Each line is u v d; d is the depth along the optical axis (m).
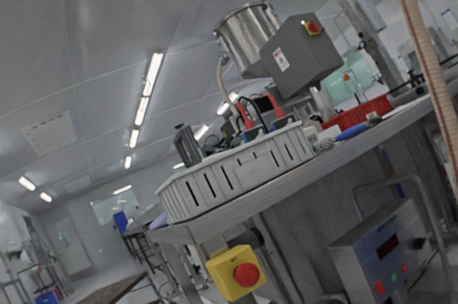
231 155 0.647
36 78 2.866
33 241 6.755
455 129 0.485
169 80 4.795
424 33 0.498
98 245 10.308
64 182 7.624
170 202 0.695
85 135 5.257
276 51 1.653
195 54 4.319
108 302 2.048
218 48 4.472
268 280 1.769
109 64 3.444
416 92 1.317
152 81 4.379
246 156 0.657
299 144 0.706
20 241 6.253
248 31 2.013
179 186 0.594
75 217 10.265
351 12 1.819
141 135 7.051
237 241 1.336
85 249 10.124
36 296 5.423
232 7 3.484
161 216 0.968
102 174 8.992
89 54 3.027
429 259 1.518
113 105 4.654
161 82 4.720
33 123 3.755
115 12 2.591
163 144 9.086
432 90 0.503
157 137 7.946
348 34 6.145
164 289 3.889
